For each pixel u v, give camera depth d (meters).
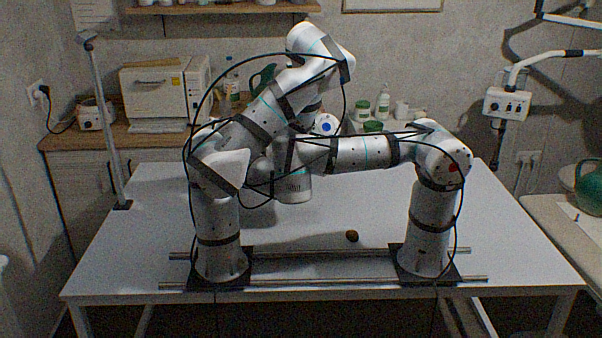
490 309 2.315
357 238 1.508
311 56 1.131
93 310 2.310
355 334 2.173
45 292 2.042
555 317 1.433
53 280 2.120
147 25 2.300
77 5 2.223
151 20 2.290
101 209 2.196
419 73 2.533
